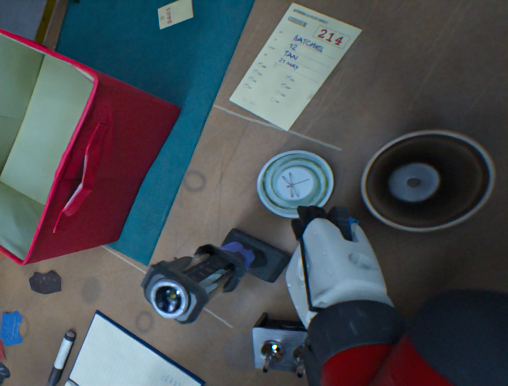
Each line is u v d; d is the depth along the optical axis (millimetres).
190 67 696
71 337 873
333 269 415
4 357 1009
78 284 870
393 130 556
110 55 776
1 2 1998
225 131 676
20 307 969
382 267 577
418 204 540
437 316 242
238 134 665
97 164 565
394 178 555
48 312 923
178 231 737
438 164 523
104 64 785
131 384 812
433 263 547
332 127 594
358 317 373
